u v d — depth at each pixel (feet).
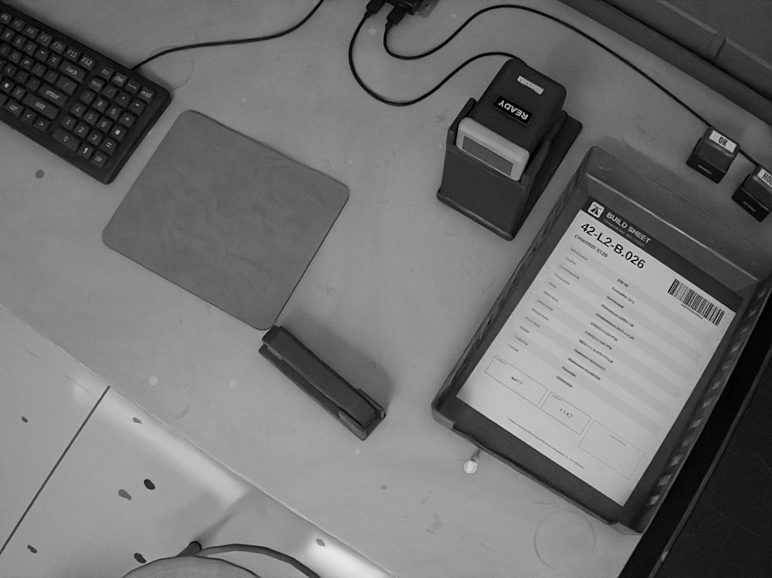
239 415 3.428
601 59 3.813
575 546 3.281
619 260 3.555
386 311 3.528
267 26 3.870
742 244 3.398
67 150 3.680
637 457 3.350
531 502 3.329
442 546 3.291
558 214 3.591
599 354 3.457
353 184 3.666
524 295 3.522
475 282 3.554
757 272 3.490
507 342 3.474
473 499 3.335
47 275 3.583
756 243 3.585
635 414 3.394
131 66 3.831
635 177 3.475
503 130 3.005
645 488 3.320
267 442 3.400
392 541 3.298
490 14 3.875
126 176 3.691
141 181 3.670
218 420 3.423
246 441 3.402
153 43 3.859
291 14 3.885
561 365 3.448
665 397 3.409
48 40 3.787
